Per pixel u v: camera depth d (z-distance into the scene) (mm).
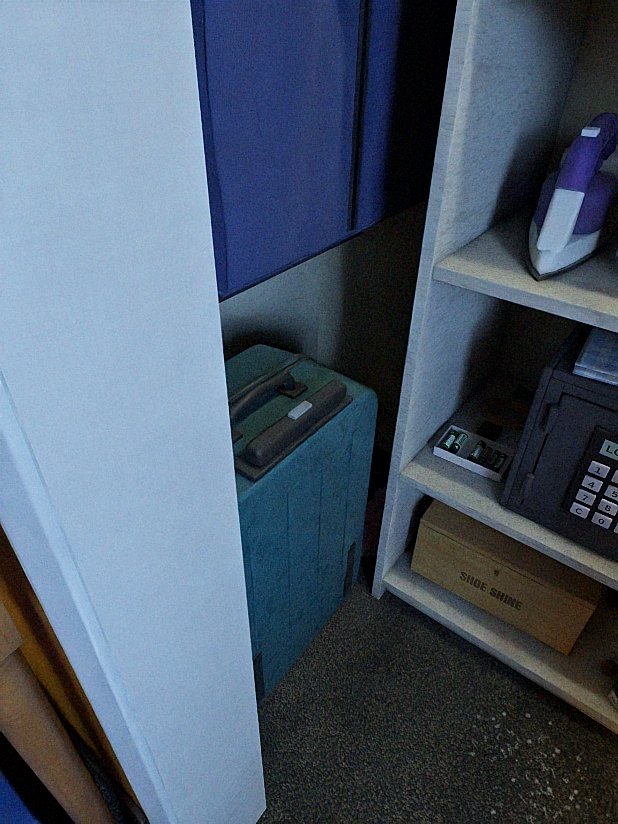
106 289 241
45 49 185
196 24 476
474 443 923
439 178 597
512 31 586
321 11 578
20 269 207
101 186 220
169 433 311
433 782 826
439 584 1025
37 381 231
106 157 217
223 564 419
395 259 1141
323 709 909
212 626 443
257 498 611
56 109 195
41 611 448
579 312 577
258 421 687
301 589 830
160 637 386
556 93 776
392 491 895
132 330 261
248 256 635
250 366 792
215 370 322
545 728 890
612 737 880
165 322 276
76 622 330
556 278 630
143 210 241
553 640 920
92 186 217
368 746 865
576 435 677
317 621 951
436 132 885
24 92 185
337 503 814
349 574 983
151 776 470
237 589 454
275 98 574
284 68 567
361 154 741
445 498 833
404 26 707
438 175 596
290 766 840
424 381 794
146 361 276
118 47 205
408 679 951
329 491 765
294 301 1246
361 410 753
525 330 1039
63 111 198
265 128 580
